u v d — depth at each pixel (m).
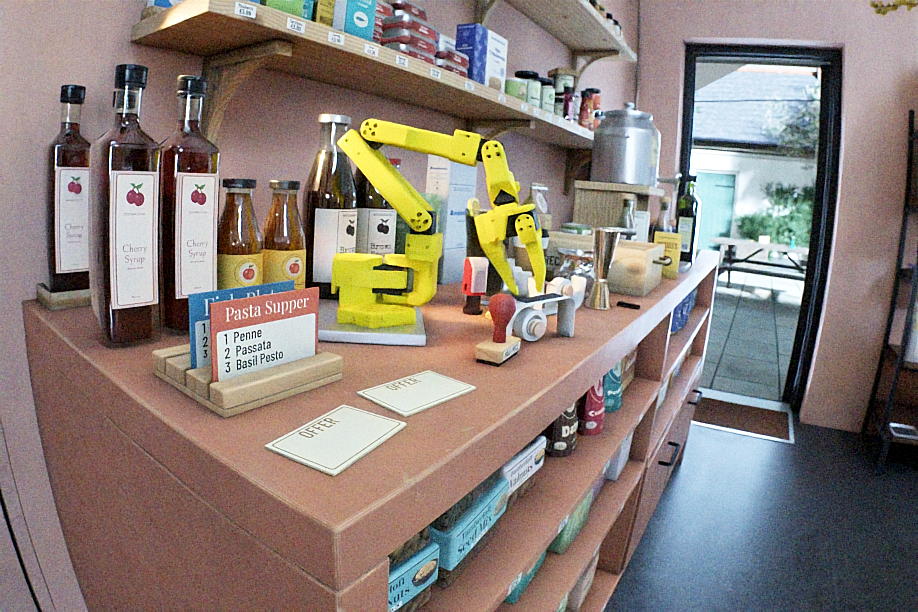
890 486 1.735
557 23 1.647
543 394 0.445
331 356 0.434
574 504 0.637
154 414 0.331
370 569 0.263
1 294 0.523
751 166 9.796
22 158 0.529
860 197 2.273
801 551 1.408
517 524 0.588
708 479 1.945
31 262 0.555
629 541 1.192
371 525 0.258
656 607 1.226
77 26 0.557
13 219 0.529
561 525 0.600
